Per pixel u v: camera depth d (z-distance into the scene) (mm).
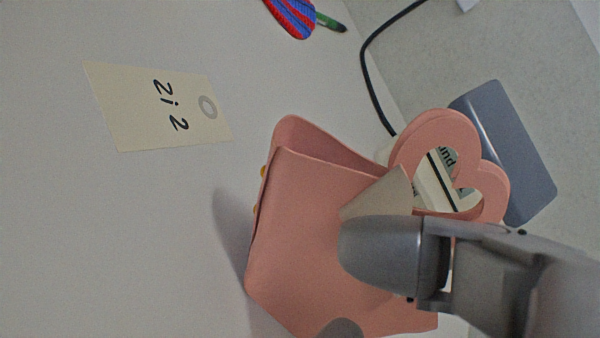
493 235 124
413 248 135
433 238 135
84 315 132
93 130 165
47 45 165
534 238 125
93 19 191
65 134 154
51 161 145
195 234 185
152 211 171
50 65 162
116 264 148
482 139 389
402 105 625
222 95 251
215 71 256
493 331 111
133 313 146
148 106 195
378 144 464
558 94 536
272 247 181
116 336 137
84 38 182
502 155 389
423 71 604
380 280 140
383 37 620
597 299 73
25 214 131
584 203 544
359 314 202
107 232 151
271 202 171
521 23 540
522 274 108
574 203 549
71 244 138
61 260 134
